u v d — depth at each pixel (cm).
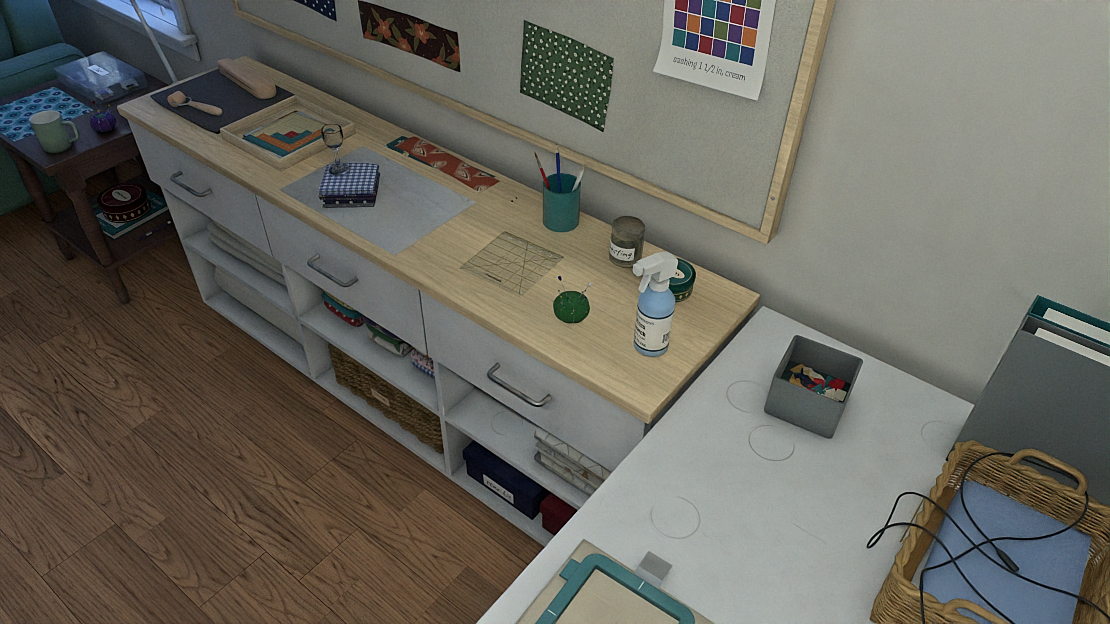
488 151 190.8
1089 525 112.9
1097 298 120.1
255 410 233.9
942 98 118.9
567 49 154.7
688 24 135.3
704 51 136.1
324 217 173.2
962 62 114.5
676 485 125.6
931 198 128.1
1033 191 117.8
